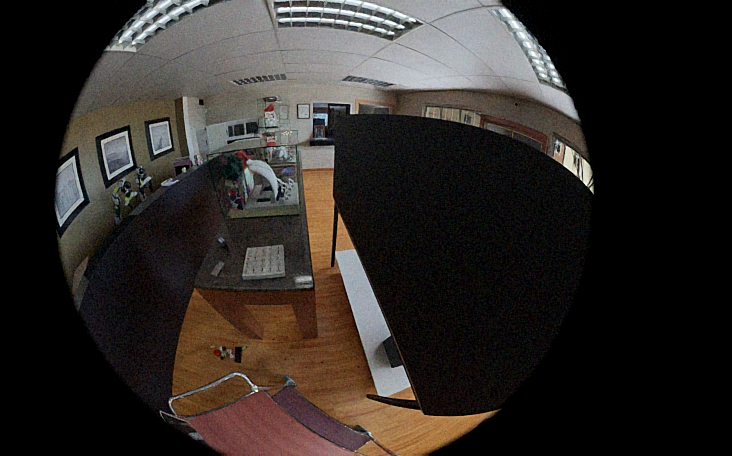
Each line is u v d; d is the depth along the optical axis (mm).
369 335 929
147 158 1709
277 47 1276
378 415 422
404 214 416
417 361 277
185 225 1391
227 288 574
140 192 1152
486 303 146
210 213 1991
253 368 778
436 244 295
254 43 1063
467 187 211
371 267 653
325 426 311
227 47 980
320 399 602
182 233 1321
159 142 1959
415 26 642
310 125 4027
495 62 485
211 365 684
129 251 567
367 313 1096
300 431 137
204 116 3259
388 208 502
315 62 1906
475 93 1515
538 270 65
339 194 1134
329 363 887
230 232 901
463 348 156
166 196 1096
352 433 244
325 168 4708
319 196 3335
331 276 1685
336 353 965
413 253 377
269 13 587
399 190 432
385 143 476
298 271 691
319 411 421
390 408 460
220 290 571
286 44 1224
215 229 2099
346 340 1067
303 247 826
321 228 2428
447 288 249
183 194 1383
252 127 3917
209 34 614
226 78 2043
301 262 738
